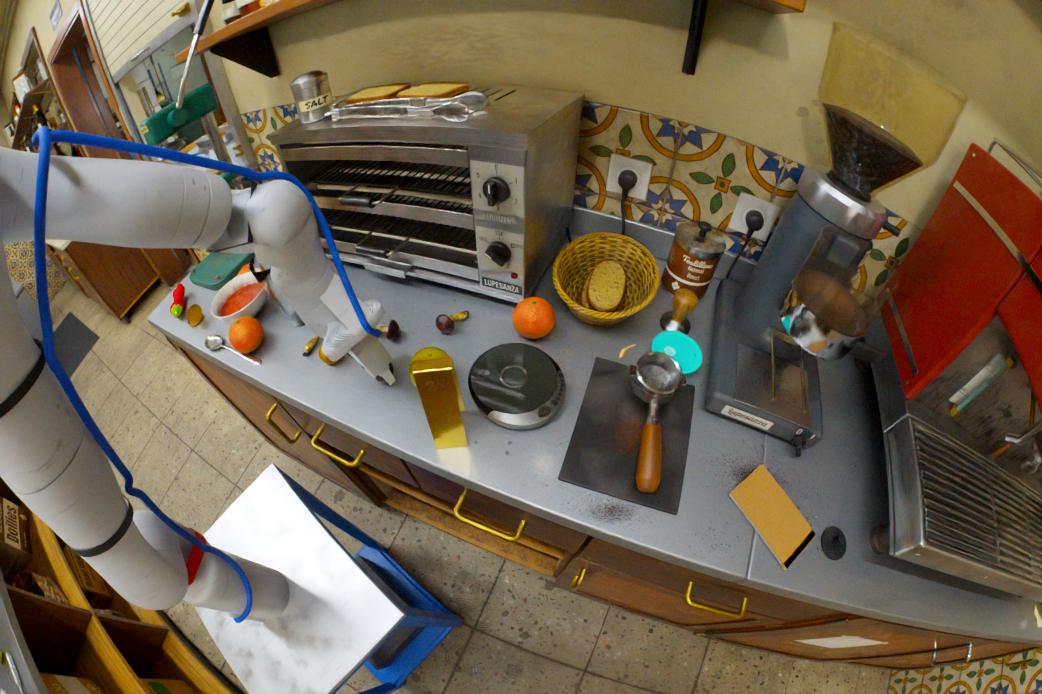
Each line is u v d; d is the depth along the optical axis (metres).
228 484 1.426
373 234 0.728
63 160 0.107
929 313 0.369
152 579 0.261
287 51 0.606
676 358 0.595
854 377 0.602
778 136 0.469
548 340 0.642
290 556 0.584
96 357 1.909
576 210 0.757
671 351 0.605
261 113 0.790
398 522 1.367
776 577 0.423
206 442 1.536
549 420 0.548
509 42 0.516
